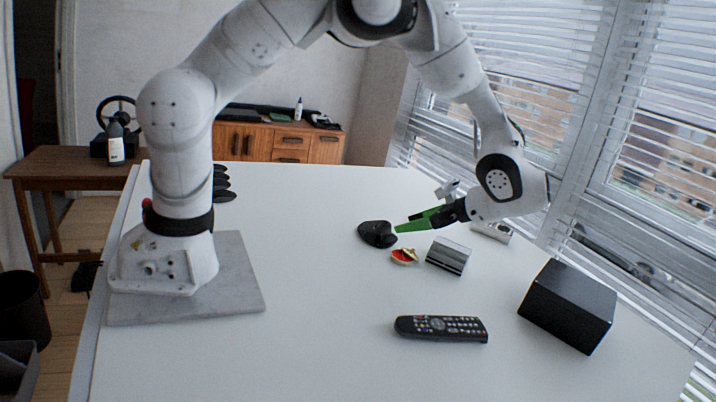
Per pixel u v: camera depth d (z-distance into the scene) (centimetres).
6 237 100.9
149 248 52.3
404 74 215.2
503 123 66.4
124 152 128.2
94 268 142.1
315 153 224.8
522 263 98.3
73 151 124.2
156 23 181.3
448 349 59.1
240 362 47.2
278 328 56.0
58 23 150.4
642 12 88.3
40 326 94.0
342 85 260.2
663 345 67.9
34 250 107.7
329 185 125.9
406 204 124.4
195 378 42.3
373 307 66.9
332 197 115.9
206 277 59.8
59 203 186.6
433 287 77.7
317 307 63.4
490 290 80.9
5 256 99.3
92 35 165.5
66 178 103.7
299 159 221.4
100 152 123.0
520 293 81.9
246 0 44.0
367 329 60.6
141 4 171.8
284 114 238.0
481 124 68.6
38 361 88.0
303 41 50.3
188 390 40.2
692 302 79.5
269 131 203.6
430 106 219.5
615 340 68.0
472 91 58.3
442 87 54.3
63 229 164.2
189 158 47.9
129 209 78.9
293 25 45.6
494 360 57.9
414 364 54.4
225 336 51.2
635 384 54.5
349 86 263.3
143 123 39.5
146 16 176.5
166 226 52.2
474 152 67.6
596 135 118.6
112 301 48.6
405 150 221.1
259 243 79.7
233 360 47.2
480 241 107.4
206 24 196.2
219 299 56.9
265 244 79.9
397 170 164.4
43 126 242.9
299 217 96.9
